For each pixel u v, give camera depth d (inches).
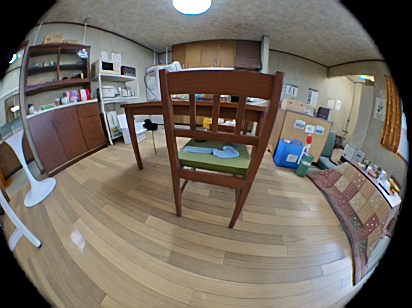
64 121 34.61
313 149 45.88
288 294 8.13
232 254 17.96
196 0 29.18
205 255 18.03
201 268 15.68
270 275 12.78
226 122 57.45
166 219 25.39
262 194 33.27
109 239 18.14
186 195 33.23
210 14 43.99
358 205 14.98
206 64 92.94
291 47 60.40
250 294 10.39
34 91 16.90
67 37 20.52
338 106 72.38
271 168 47.61
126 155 55.54
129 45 68.81
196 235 22.06
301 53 62.53
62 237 13.47
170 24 54.81
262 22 42.38
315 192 31.18
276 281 11.35
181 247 19.41
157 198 31.43
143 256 16.68
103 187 32.77
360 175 17.54
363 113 31.25
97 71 45.74
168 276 13.93
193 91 12.17
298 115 42.36
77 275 8.13
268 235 20.80
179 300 10.16
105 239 17.84
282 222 23.29
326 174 34.51
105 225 20.96
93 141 53.82
